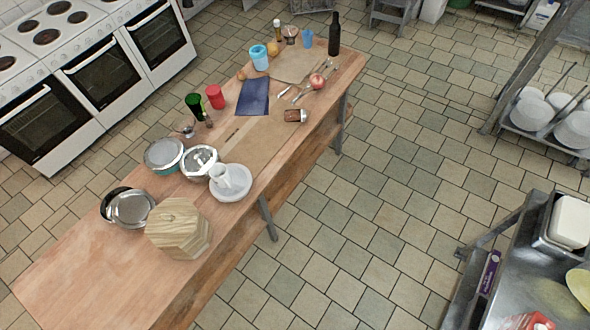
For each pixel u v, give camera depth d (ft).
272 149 5.108
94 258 4.370
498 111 7.574
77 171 8.692
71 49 7.414
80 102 8.251
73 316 3.984
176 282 4.112
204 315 6.495
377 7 10.665
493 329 3.570
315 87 5.610
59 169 8.565
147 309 3.962
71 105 8.018
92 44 7.761
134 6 8.163
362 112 9.051
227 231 4.435
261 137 5.256
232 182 4.658
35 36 7.307
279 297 6.570
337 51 6.053
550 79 9.179
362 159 8.210
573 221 3.693
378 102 9.207
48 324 3.956
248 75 6.106
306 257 6.969
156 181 4.968
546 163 7.751
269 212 5.901
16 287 4.236
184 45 10.086
